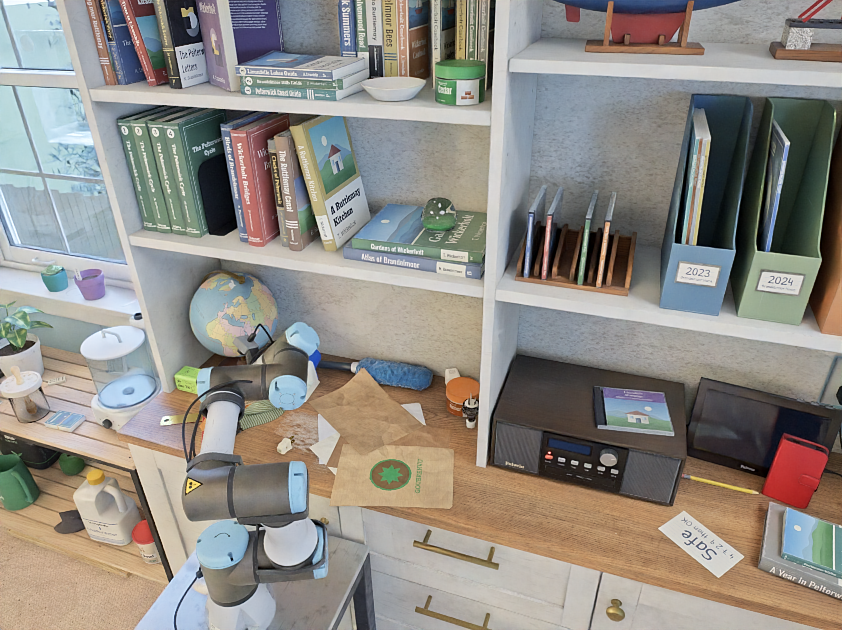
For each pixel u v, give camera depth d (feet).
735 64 2.661
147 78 3.773
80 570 6.562
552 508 3.869
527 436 3.930
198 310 4.635
